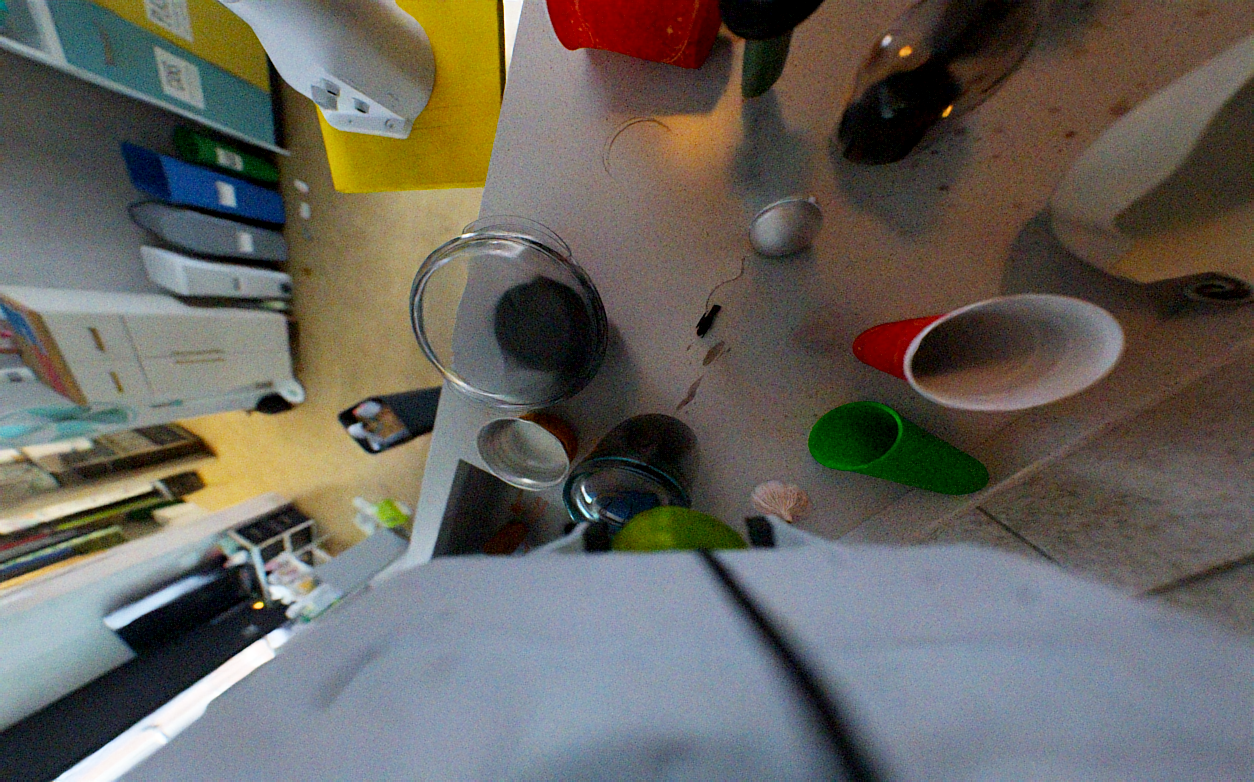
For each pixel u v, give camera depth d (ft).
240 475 9.946
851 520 0.992
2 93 3.306
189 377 5.040
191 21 3.365
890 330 0.633
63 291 4.162
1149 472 0.525
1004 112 0.589
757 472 1.035
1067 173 0.512
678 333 0.945
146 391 4.724
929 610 0.198
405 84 1.128
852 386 0.847
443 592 0.268
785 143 0.705
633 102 0.767
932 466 0.664
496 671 0.185
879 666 0.167
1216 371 0.529
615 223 0.885
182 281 4.507
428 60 1.124
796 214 0.620
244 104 3.957
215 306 5.157
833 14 0.611
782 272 0.800
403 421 3.531
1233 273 0.511
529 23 0.774
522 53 0.803
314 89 1.136
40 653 6.433
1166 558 0.459
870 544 0.903
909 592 0.217
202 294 4.754
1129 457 0.557
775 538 0.390
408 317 5.025
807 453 0.957
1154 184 0.397
